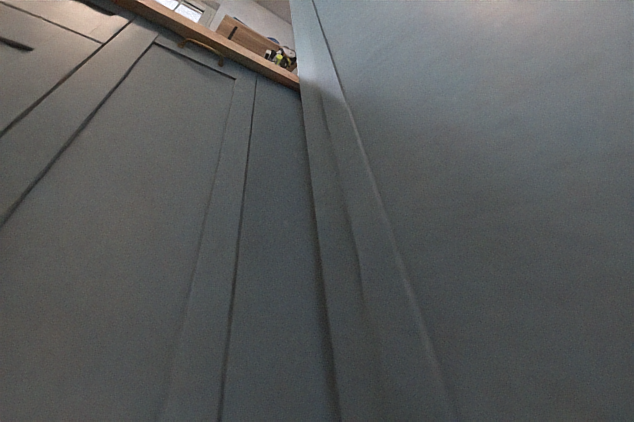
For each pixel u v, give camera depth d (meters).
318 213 0.427
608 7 0.225
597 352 0.156
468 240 0.234
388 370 0.235
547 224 0.197
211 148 0.437
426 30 0.397
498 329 0.194
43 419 0.185
